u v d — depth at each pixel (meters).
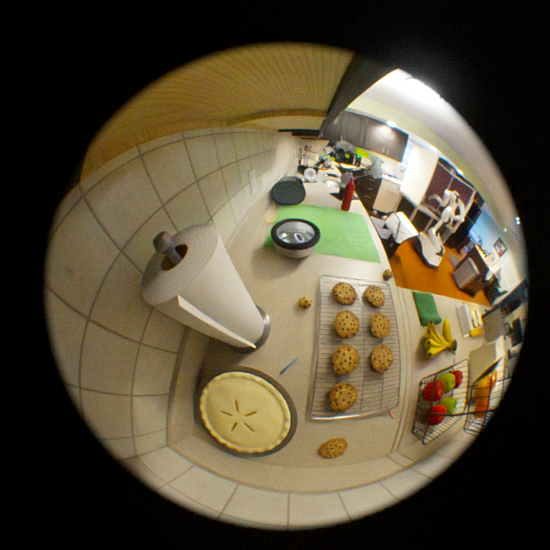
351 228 0.594
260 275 0.458
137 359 0.120
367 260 0.483
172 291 0.095
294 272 0.460
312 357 0.319
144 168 0.079
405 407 0.195
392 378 0.259
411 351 0.290
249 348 0.326
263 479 0.085
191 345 0.260
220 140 0.206
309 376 0.294
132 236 0.111
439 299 0.370
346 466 0.118
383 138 1.106
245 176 0.406
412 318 0.347
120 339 0.093
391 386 0.247
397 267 1.616
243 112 0.138
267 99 0.087
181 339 0.246
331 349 0.327
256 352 0.330
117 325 0.092
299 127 0.444
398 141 0.997
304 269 0.466
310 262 0.481
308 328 0.361
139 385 0.105
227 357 0.321
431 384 0.178
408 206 1.927
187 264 0.110
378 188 1.924
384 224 1.762
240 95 0.057
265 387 0.249
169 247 0.102
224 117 0.141
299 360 0.317
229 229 0.406
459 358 0.205
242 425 0.186
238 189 0.391
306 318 0.376
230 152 0.269
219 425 0.182
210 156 0.208
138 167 0.067
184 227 0.222
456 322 0.295
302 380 0.289
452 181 0.735
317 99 0.083
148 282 0.102
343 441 0.177
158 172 0.109
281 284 0.437
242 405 0.215
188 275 0.103
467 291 1.270
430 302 0.358
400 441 0.124
